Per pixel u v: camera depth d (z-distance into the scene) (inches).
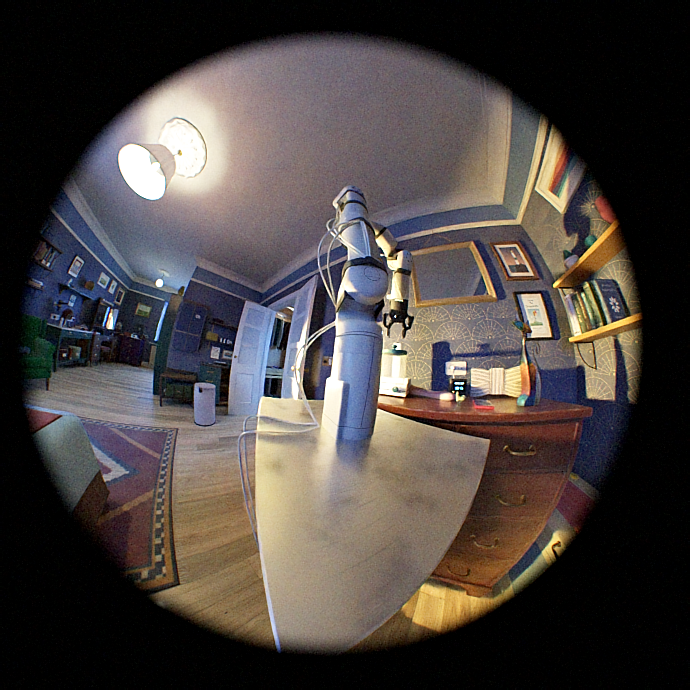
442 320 29.17
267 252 75.08
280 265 89.13
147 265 53.14
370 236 9.75
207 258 71.68
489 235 18.34
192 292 71.46
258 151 16.28
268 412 9.85
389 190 31.59
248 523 12.20
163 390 52.38
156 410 34.85
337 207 13.20
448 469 3.25
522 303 13.37
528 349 12.09
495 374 14.10
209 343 83.23
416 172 20.67
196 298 74.67
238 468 30.56
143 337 76.08
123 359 49.86
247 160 18.57
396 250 18.34
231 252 70.83
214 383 73.48
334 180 31.22
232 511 13.74
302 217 50.38
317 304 62.63
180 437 30.13
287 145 16.25
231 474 26.49
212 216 39.65
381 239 15.78
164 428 28.26
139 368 65.67
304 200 40.96
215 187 25.07
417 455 4.97
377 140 13.41
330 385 9.15
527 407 5.33
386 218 44.07
